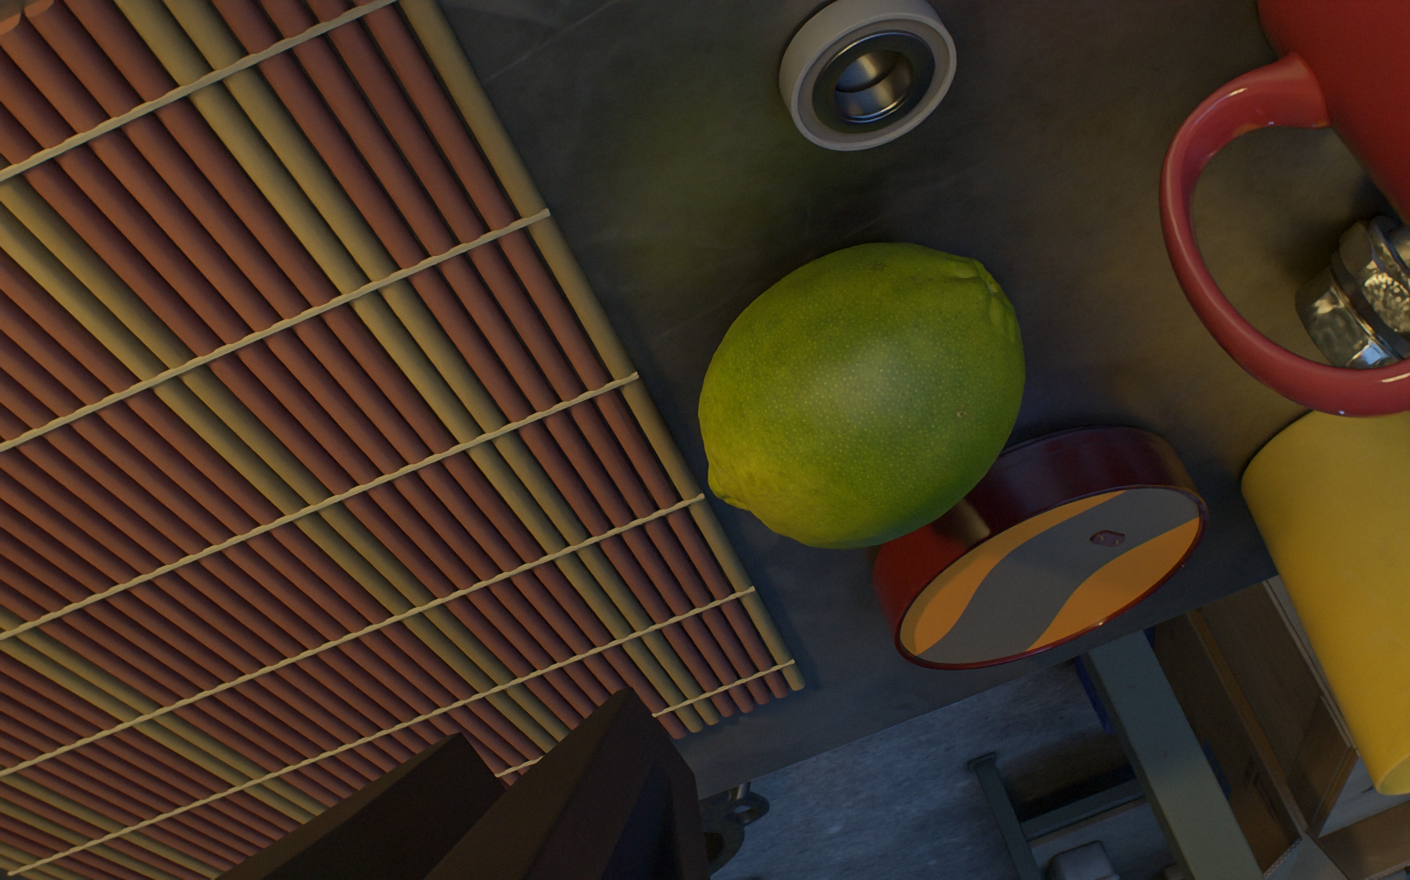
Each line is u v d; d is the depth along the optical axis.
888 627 0.408
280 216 0.246
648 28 0.237
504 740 0.437
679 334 0.304
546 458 0.321
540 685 0.410
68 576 0.309
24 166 0.218
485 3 0.224
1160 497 0.385
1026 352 0.348
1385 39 0.233
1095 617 0.439
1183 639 2.005
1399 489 0.393
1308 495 0.408
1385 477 0.396
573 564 0.361
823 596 0.421
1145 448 0.383
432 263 0.261
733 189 0.273
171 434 0.279
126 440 0.280
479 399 0.298
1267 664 1.630
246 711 0.375
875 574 0.407
